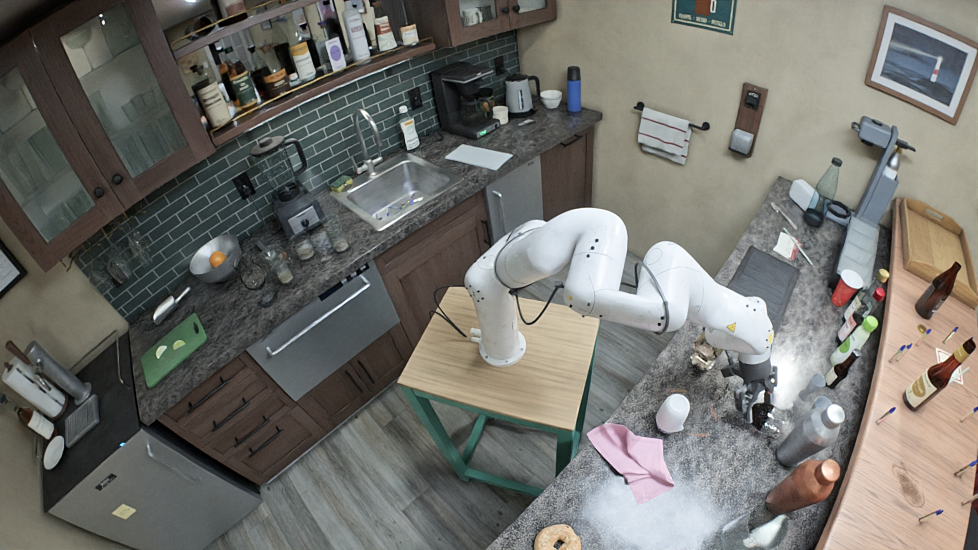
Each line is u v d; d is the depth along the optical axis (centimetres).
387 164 189.1
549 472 166.9
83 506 84.0
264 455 153.5
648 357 202.8
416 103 191.8
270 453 155.8
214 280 133.2
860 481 54.3
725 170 175.3
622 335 214.7
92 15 59.8
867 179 122.4
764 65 131.2
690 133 175.3
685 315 56.1
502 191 186.0
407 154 193.8
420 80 188.6
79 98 68.2
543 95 219.7
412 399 107.4
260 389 138.7
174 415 112.4
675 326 56.9
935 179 97.8
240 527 151.8
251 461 148.9
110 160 83.6
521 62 227.9
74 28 57.7
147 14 72.1
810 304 104.2
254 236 160.6
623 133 208.4
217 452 132.1
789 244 122.7
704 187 190.2
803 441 64.8
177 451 112.9
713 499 72.3
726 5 126.6
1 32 45.4
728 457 78.2
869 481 53.7
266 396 141.4
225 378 124.6
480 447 178.7
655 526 70.7
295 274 138.4
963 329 70.0
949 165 90.5
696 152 182.0
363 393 184.4
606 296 56.9
